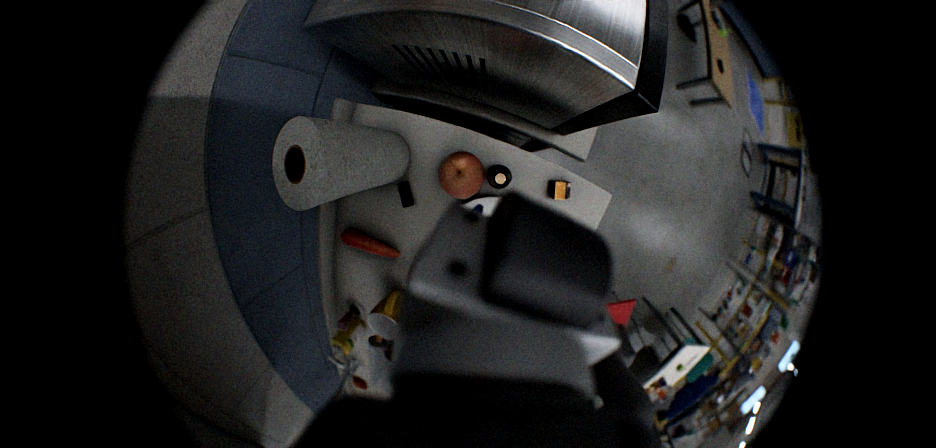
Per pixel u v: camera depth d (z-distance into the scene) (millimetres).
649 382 887
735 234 1001
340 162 181
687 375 961
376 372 725
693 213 1082
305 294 398
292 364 345
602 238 59
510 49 127
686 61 583
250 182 177
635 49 81
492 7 88
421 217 412
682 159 958
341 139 178
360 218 429
